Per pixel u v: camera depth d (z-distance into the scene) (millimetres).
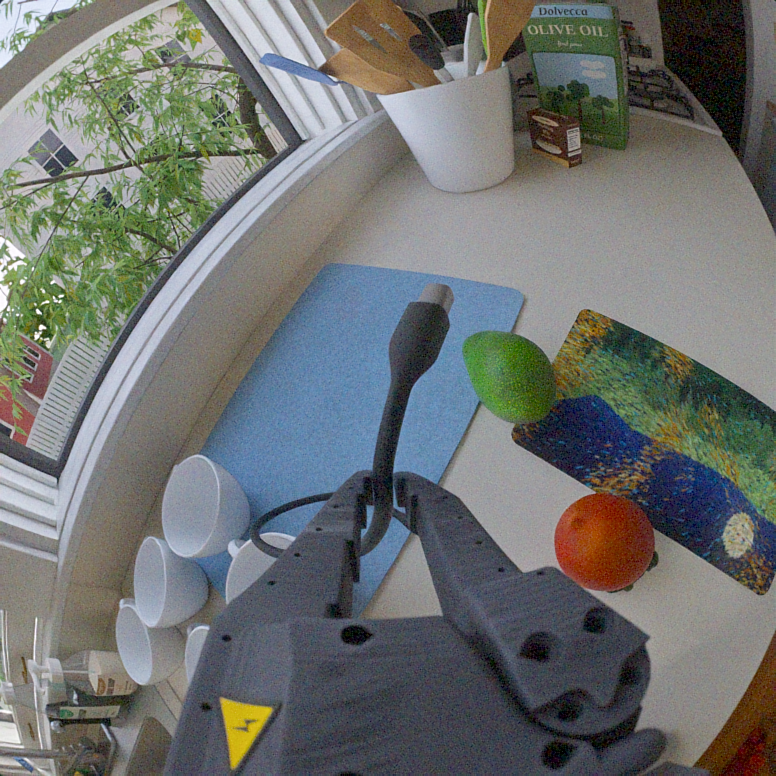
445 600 61
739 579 101
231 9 226
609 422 198
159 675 175
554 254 286
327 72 234
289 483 279
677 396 181
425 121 291
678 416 175
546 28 213
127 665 182
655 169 286
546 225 308
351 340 330
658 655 110
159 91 1295
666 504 155
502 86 247
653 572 141
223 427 349
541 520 192
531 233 311
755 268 176
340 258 417
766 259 170
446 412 253
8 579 150
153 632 199
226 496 231
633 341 214
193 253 417
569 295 259
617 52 186
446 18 376
